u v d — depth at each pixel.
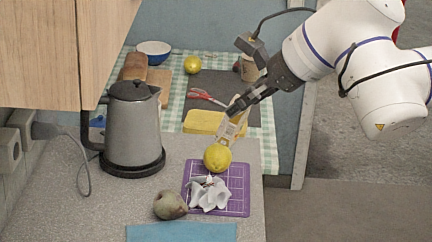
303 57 1.049
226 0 2.718
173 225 1.463
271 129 2.193
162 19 2.770
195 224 1.471
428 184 3.289
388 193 3.196
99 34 0.853
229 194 1.578
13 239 1.393
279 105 2.958
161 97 2.311
